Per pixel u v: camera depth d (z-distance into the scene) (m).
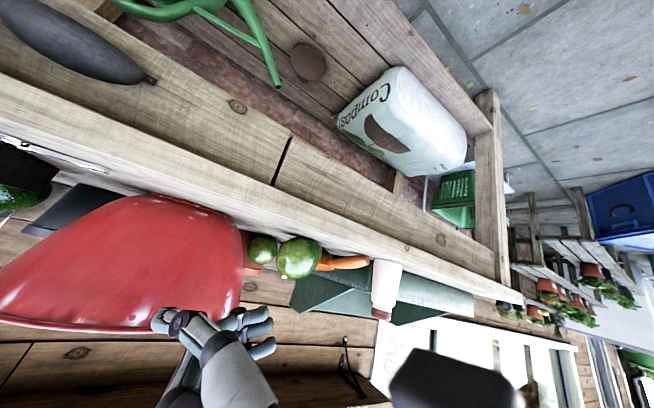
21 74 0.190
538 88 0.899
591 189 1.428
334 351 0.928
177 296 0.252
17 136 0.192
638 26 0.679
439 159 0.805
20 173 0.261
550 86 0.882
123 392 0.552
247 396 0.107
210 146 0.261
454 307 0.647
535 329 2.278
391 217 0.432
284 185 0.309
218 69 0.848
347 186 0.378
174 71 0.253
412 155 0.823
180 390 0.121
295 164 0.326
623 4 0.644
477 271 0.597
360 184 0.398
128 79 0.222
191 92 0.259
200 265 0.281
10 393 0.495
